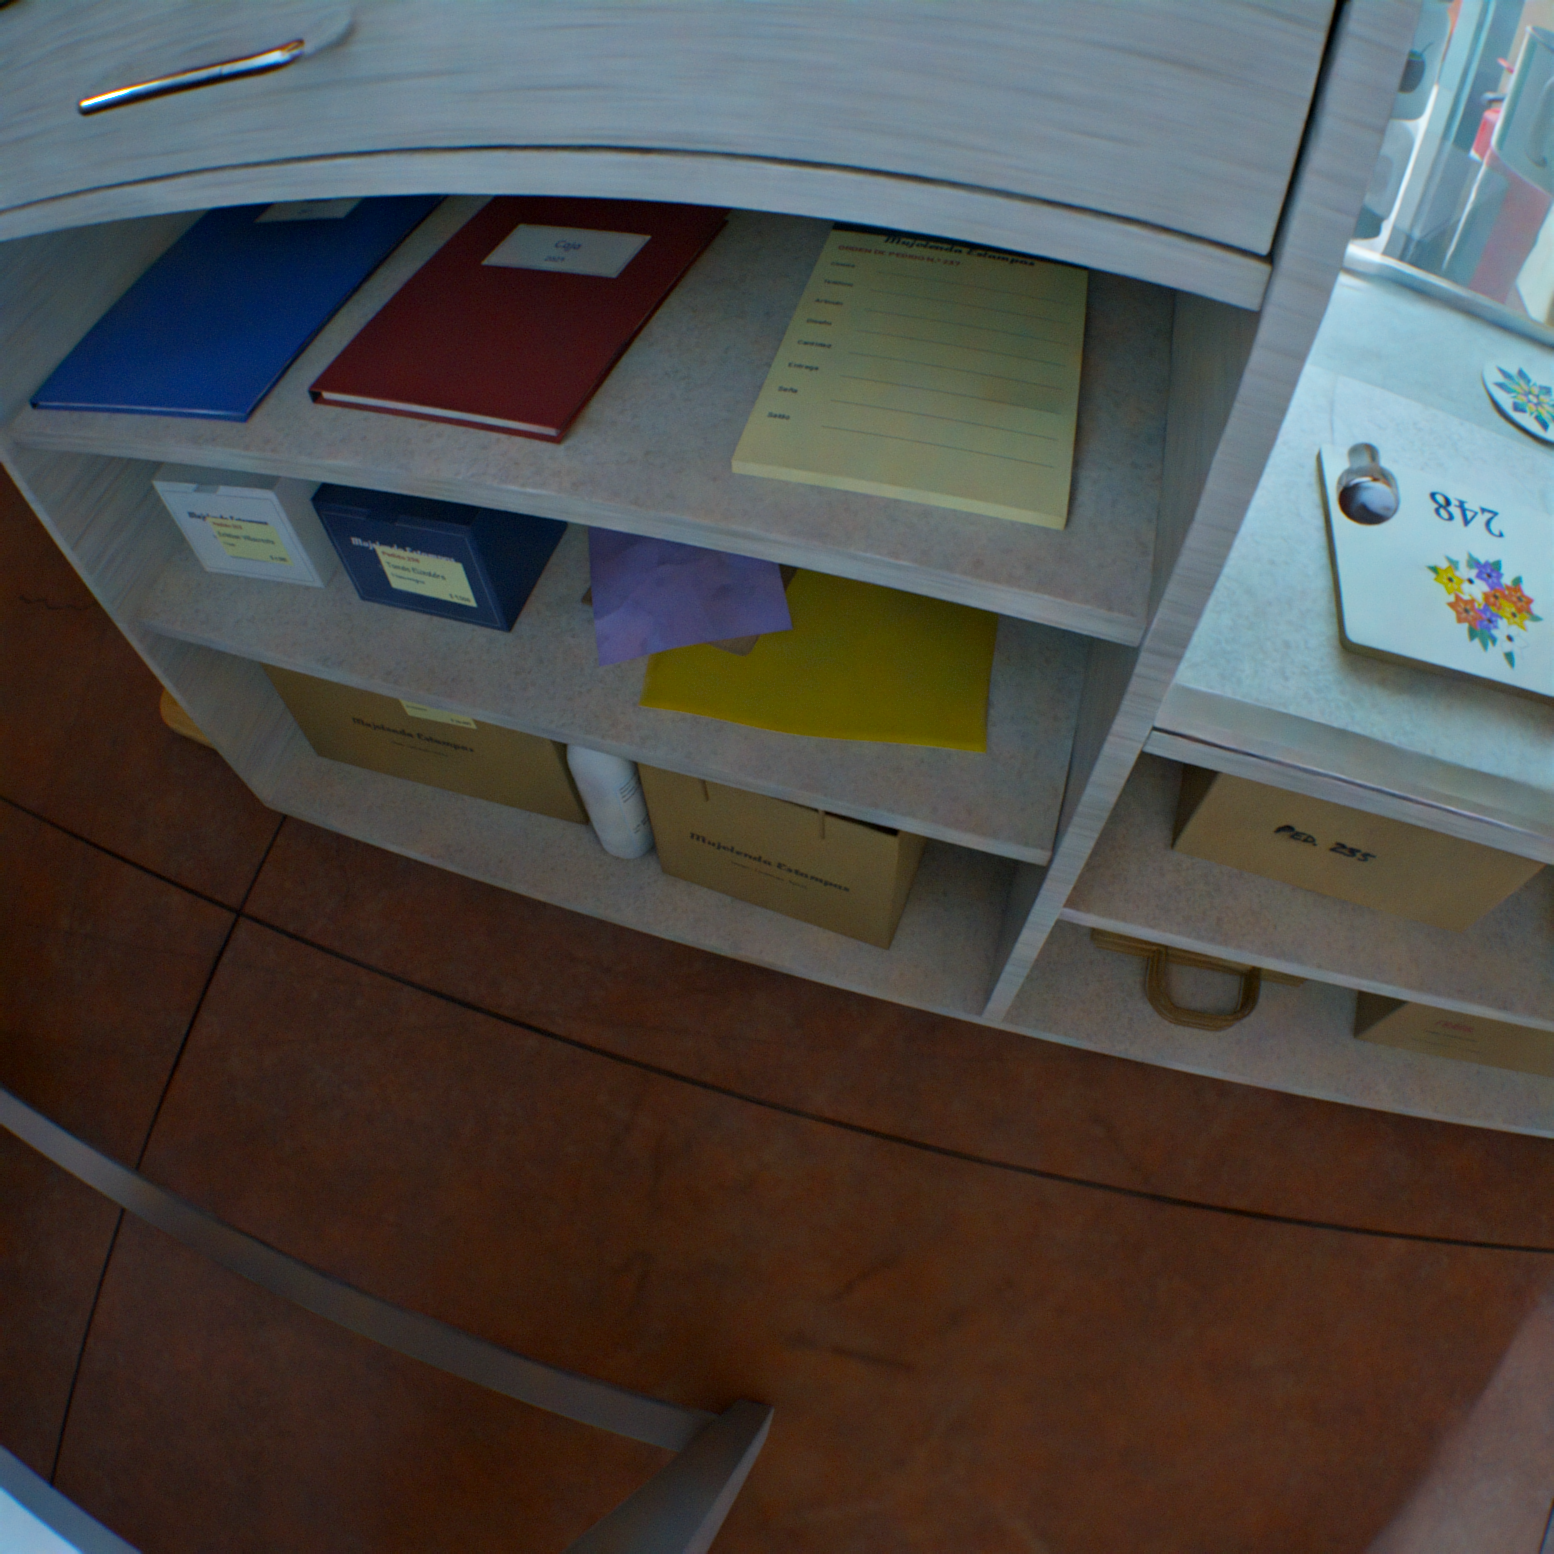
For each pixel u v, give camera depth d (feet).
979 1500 2.431
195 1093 2.997
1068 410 1.539
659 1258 2.810
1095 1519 2.378
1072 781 1.947
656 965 3.260
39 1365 2.425
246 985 3.197
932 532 1.444
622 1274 2.783
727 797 2.505
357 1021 3.150
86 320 1.836
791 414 1.529
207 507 2.141
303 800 3.179
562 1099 3.045
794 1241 2.839
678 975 3.244
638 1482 2.463
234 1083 3.024
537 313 1.662
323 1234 2.795
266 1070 3.053
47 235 1.603
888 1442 2.532
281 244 1.894
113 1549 0.349
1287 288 0.843
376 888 3.383
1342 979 2.108
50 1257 2.641
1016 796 2.058
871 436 1.504
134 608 2.331
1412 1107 2.645
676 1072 3.092
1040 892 2.076
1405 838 1.896
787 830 2.536
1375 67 0.615
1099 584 1.400
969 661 2.203
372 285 1.814
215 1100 2.990
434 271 1.756
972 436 1.505
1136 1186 2.892
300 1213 2.824
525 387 1.560
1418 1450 2.367
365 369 1.611
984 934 2.957
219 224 1.990
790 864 2.689
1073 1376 2.612
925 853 3.083
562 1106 3.034
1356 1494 2.322
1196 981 2.872
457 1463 2.459
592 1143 2.979
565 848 3.096
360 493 2.020
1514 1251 2.665
